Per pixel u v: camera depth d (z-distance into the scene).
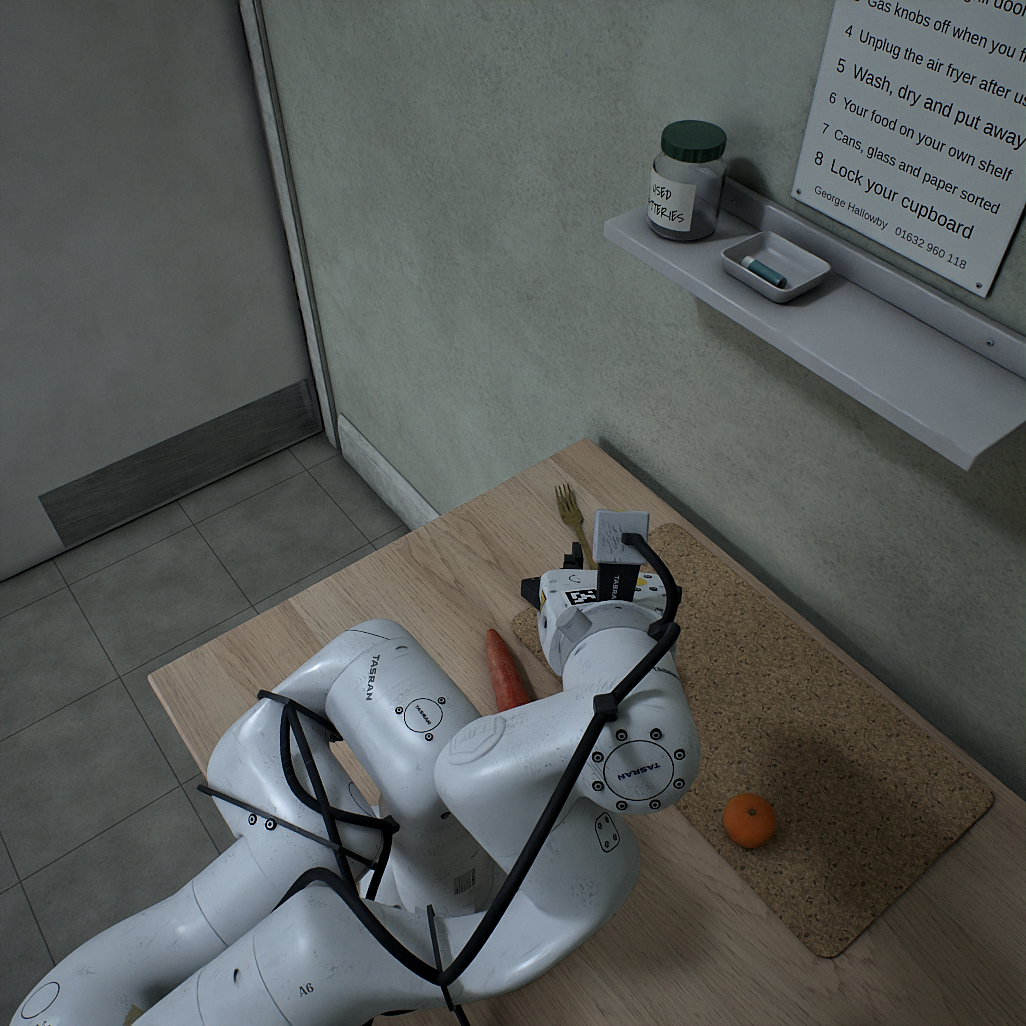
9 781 1.829
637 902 0.940
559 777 0.534
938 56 0.745
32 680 1.983
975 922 0.926
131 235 1.862
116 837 1.753
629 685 0.522
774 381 1.066
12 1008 1.557
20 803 1.798
